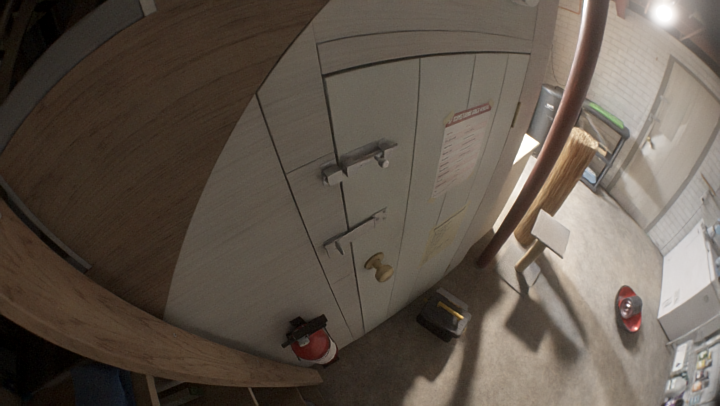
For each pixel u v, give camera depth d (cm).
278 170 28.6
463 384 104.5
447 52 28.0
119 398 16.1
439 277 139.3
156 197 20.8
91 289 16.1
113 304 19.0
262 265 39.2
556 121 60.1
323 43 19.9
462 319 107.9
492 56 32.7
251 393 46.8
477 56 31.1
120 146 15.0
